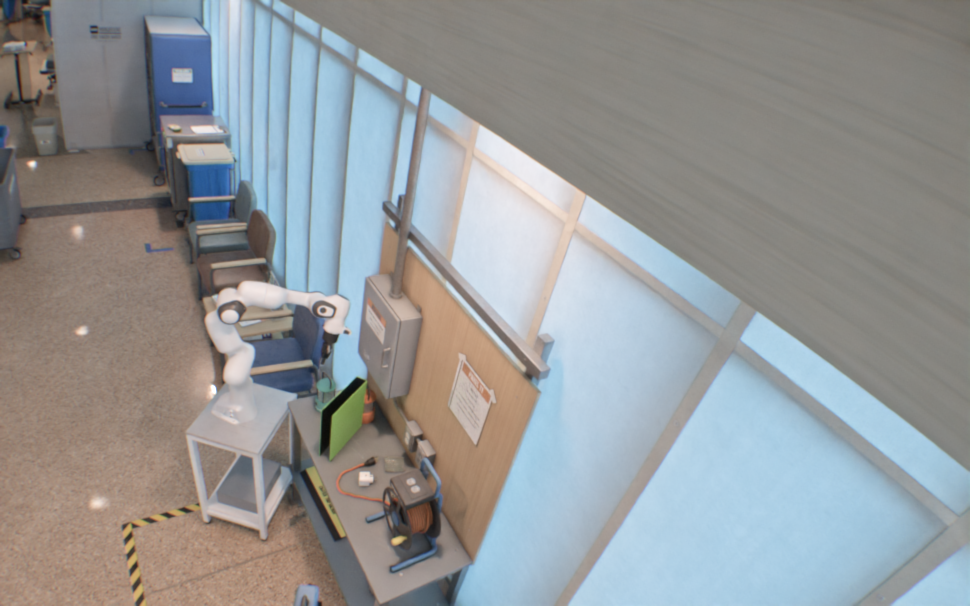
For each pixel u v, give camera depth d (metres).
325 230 3.401
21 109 7.012
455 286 1.942
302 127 3.459
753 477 1.207
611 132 0.342
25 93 7.562
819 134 0.238
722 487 1.283
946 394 0.212
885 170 0.218
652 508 1.486
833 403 1.028
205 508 2.837
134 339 3.936
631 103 0.324
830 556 1.074
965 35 0.179
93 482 2.927
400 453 2.648
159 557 2.697
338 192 3.090
